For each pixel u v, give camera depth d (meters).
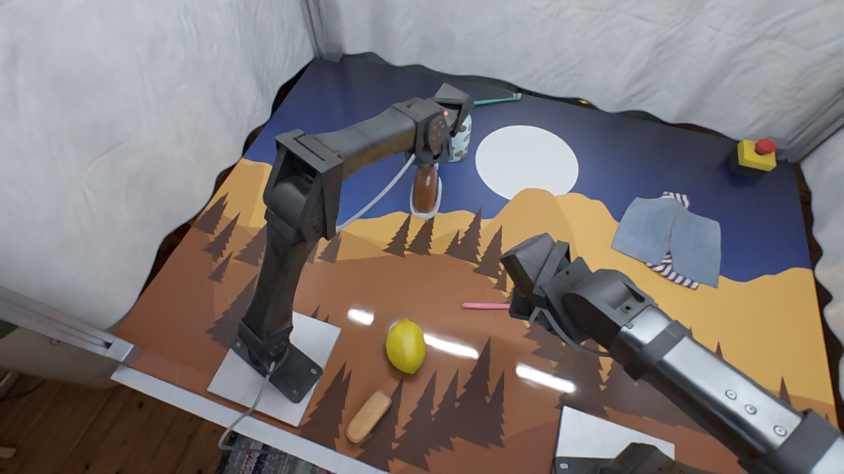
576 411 0.716
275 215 0.536
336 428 0.719
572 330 0.462
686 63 0.964
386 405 0.703
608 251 0.890
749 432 0.317
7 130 0.566
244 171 1.020
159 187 0.843
